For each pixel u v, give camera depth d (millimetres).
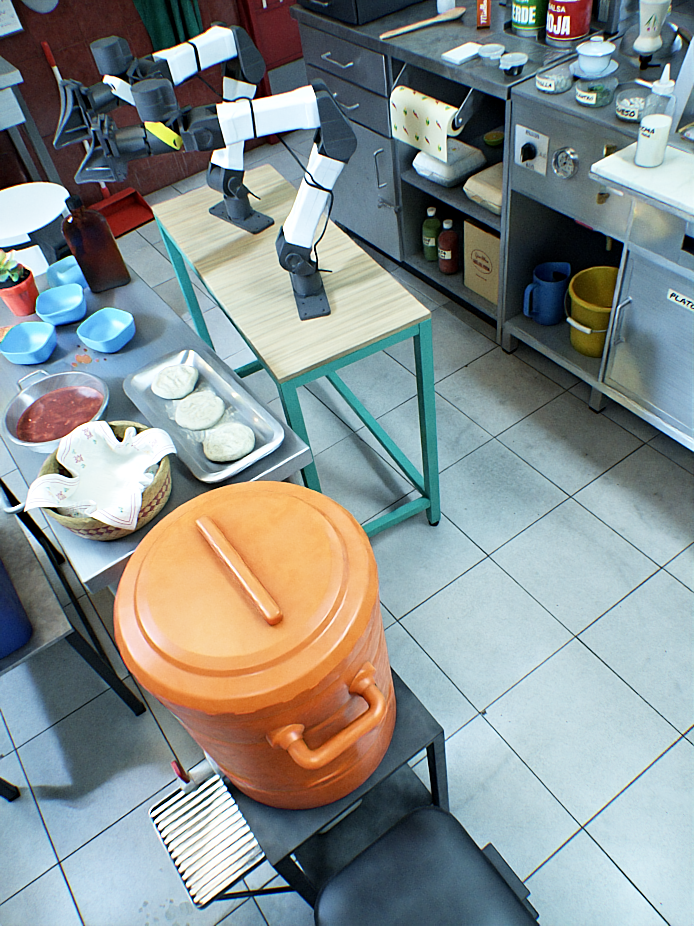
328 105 1293
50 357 1472
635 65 1896
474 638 1879
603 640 1833
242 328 1578
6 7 2858
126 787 1735
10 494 1949
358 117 2557
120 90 1473
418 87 2396
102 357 1451
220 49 1588
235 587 866
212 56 1585
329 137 1336
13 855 1665
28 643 1498
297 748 851
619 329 2057
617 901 1465
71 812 1713
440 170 2429
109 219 3563
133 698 1791
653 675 1759
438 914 1056
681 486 2113
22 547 1669
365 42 2299
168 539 927
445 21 2268
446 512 2155
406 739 1187
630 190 1540
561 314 2418
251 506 946
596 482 2160
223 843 1295
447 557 2051
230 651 812
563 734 1693
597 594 1919
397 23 2307
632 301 1960
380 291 1605
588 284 2297
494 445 2304
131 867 1618
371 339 1504
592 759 1649
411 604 1966
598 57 1824
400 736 1191
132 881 1598
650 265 1844
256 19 3417
